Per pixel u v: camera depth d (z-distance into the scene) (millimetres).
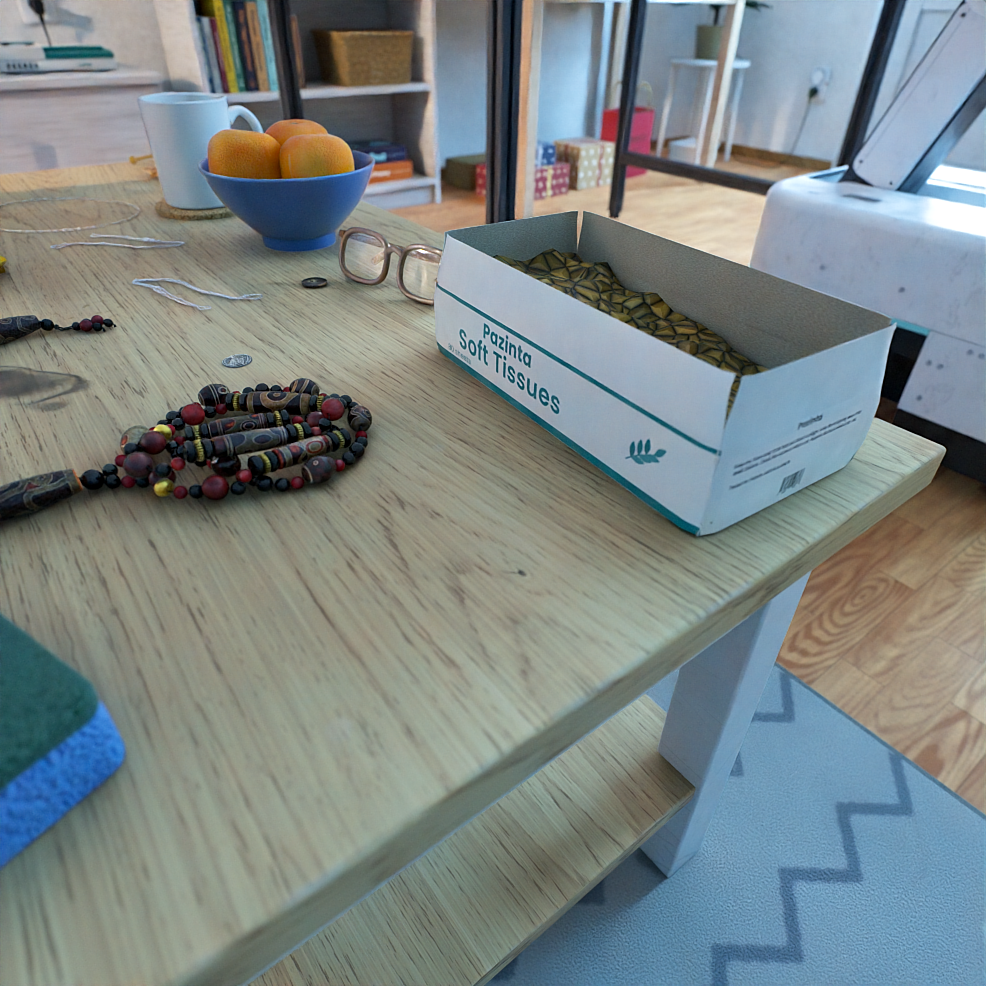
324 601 258
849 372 291
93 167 875
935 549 979
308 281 533
